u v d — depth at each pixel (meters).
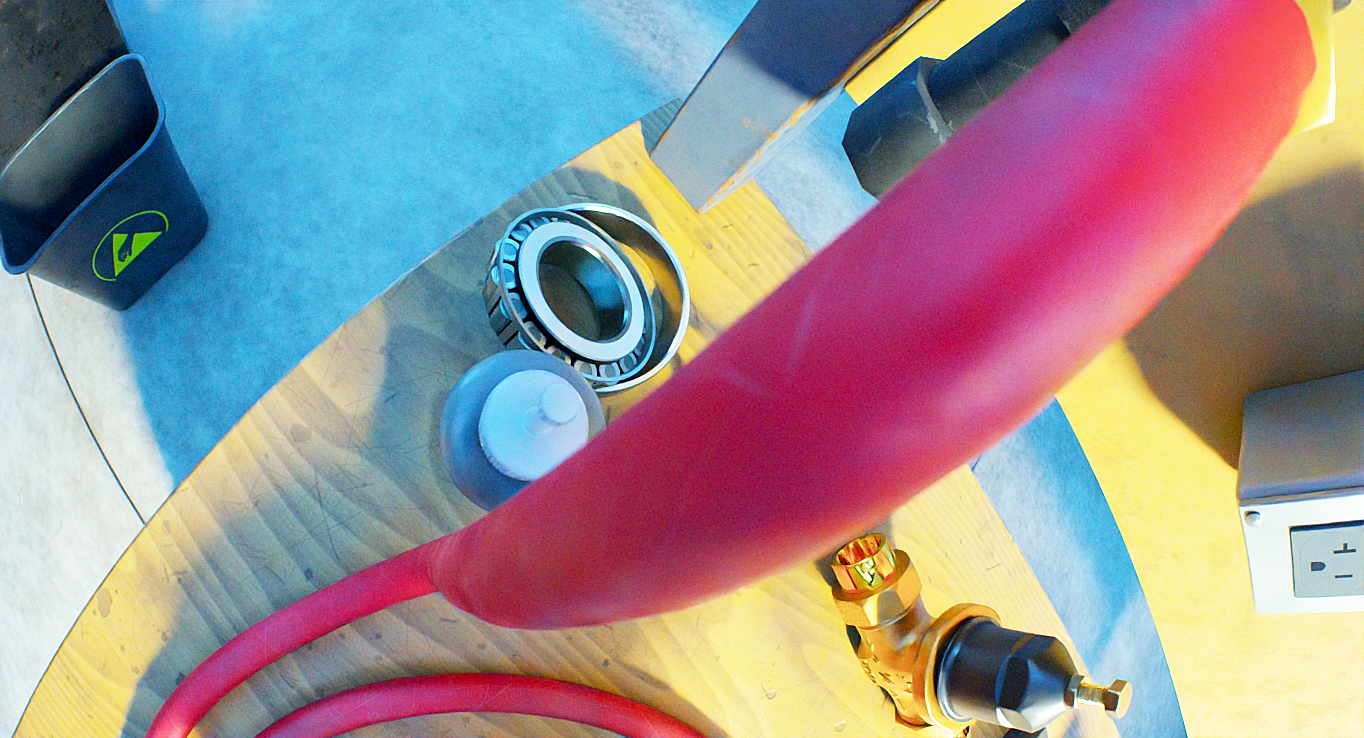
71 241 0.454
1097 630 1.785
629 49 1.271
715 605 0.238
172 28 0.755
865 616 0.231
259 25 0.870
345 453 0.186
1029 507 1.644
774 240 0.279
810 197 1.428
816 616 0.258
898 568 0.238
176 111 0.777
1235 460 0.149
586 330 0.233
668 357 0.229
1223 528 0.168
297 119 0.913
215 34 0.816
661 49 1.311
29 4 0.255
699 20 1.382
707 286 0.259
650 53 1.295
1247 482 0.111
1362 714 0.120
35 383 0.588
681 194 0.259
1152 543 0.206
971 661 0.196
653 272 0.247
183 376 0.773
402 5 1.033
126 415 0.704
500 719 0.194
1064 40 0.080
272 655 0.151
